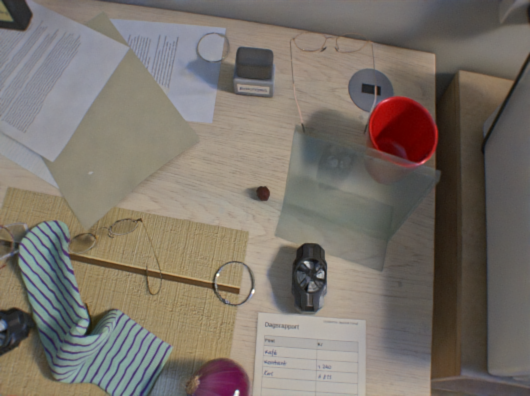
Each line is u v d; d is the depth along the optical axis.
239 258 0.632
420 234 0.651
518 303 0.548
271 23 0.775
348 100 0.724
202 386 0.506
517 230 0.576
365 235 0.648
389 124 0.665
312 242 0.643
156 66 0.738
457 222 0.695
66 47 0.745
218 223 0.650
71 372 0.557
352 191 0.671
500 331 0.582
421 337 0.601
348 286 0.623
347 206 0.663
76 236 0.597
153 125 0.698
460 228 0.680
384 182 0.661
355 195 0.669
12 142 0.686
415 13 0.697
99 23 0.766
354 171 0.682
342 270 0.631
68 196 0.654
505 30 0.689
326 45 0.759
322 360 0.588
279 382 0.578
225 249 0.636
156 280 0.619
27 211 0.648
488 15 0.671
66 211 0.649
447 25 0.705
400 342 0.599
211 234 0.643
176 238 0.639
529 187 0.559
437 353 0.698
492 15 0.669
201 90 0.724
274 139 0.697
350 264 0.634
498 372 0.576
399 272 0.631
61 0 0.783
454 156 0.745
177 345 0.590
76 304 0.568
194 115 0.708
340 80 0.736
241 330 0.600
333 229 0.650
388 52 0.758
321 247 0.611
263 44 0.757
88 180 0.657
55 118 0.700
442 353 0.678
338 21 0.743
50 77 0.724
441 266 0.737
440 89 0.845
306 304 0.582
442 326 0.695
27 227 0.639
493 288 0.619
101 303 0.606
